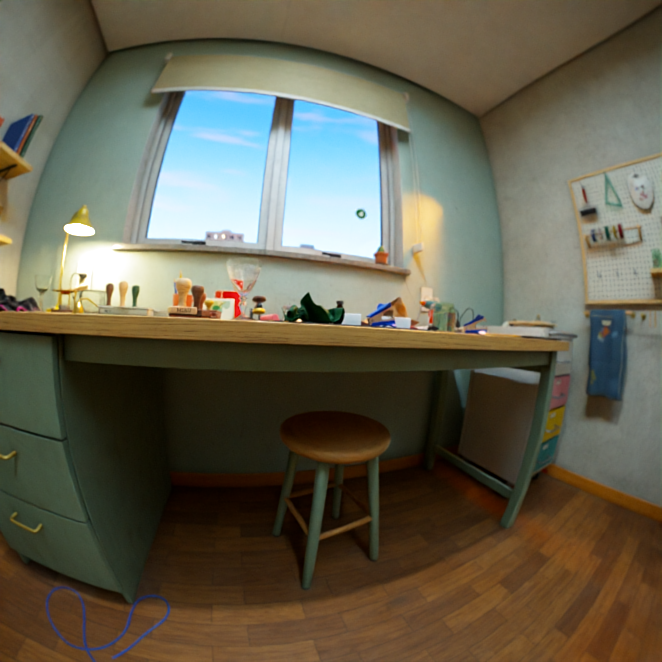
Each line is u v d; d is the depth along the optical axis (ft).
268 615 1.366
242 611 1.373
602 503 1.655
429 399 4.126
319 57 3.345
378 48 3.010
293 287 3.467
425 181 3.949
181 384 3.159
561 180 2.787
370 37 2.752
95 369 1.425
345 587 1.720
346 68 3.489
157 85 2.520
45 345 0.953
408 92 3.842
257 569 1.909
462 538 2.184
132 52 2.388
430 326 1.932
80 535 0.983
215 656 0.840
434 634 1.011
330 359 1.443
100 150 2.607
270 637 1.130
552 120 2.443
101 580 0.994
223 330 1.148
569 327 3.063
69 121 2.313
